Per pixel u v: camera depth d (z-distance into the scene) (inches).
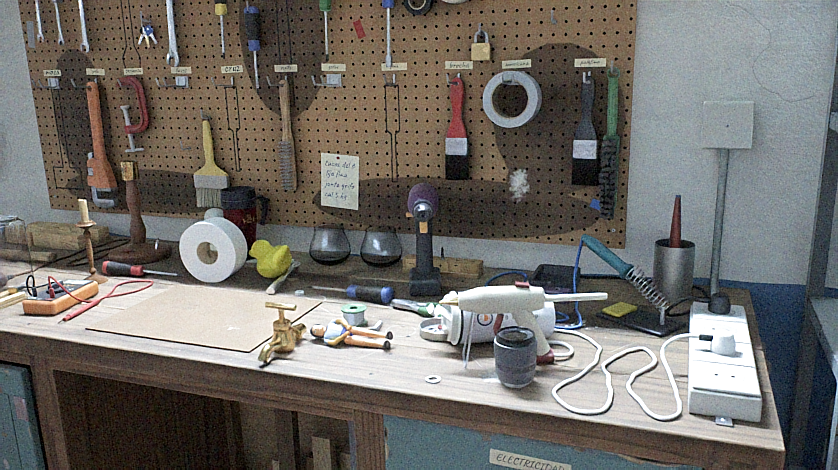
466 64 60.07
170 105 71.84
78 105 76.06
